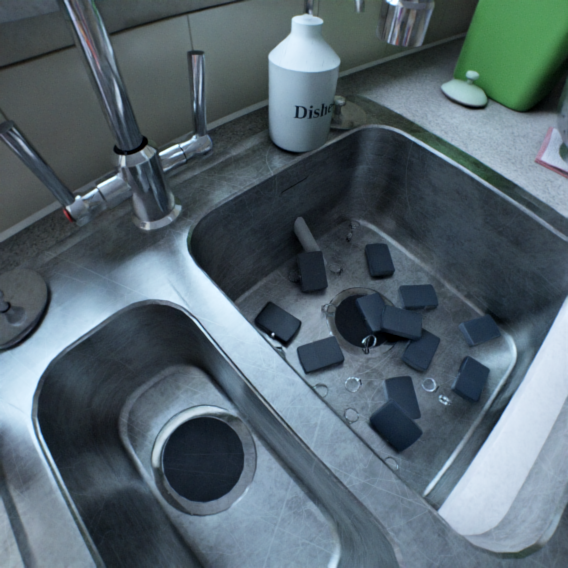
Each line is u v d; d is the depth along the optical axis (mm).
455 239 439
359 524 216
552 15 367
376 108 441
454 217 421
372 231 545
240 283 448
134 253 287
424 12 126
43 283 261
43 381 223
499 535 198
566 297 349
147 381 341
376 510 185
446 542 174
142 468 295
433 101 471
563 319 312
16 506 175
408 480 343
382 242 532
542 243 343
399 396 385
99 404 289
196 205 322
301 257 469
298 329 439
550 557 169
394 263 510
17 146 179
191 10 289
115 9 245
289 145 364
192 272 278
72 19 156
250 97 414
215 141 386
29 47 223
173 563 221
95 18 161
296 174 382
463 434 371
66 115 271
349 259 511
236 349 242
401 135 414
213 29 312
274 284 482
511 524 203
